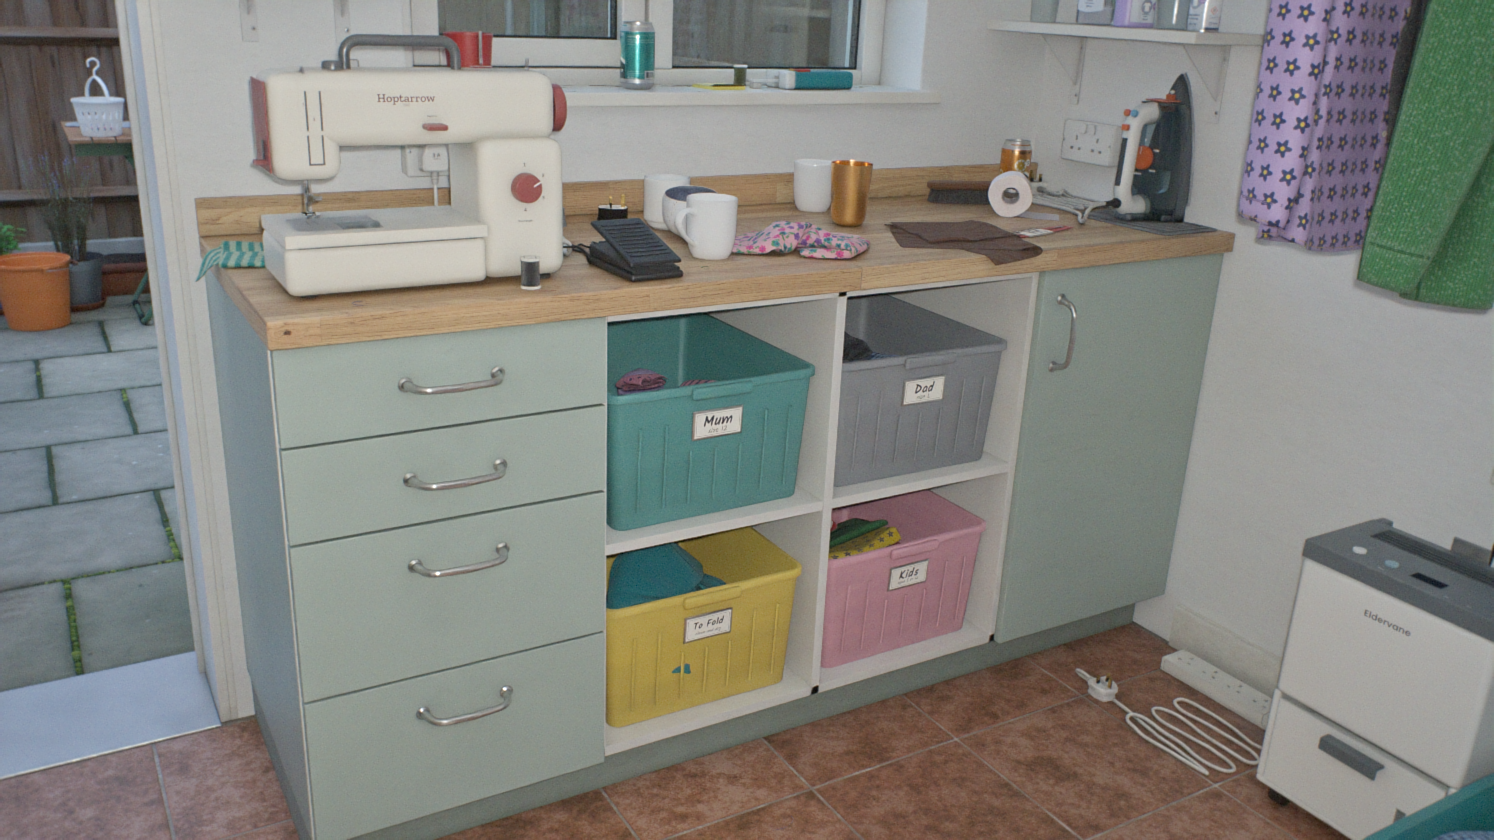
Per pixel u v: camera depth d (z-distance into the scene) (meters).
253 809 1.998
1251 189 1.669
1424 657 1.830
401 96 1.598
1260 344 2.354
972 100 2.670
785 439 2.038
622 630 1.981
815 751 2.215
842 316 1.979
